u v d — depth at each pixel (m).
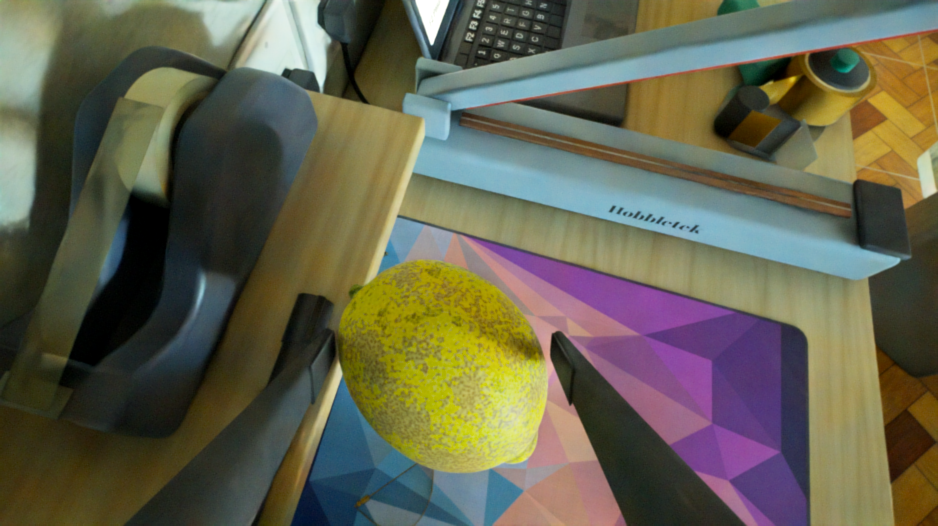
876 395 0.459
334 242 0.271
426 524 0.393
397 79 0.579
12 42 0.200
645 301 0.482
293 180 0.282
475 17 0.595
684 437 0.432
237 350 0.244
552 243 0.503
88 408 0.181
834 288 0.501
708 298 0.488
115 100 0.207
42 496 0.214
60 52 0.221
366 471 0.406
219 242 0.219
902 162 1.699
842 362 0.470
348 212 0.279
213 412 0.232
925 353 1.298
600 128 0.492
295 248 0.268
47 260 0.241
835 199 0.475
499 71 0.415
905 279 1.227
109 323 0.229
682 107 0.587
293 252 0.267
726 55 0.334
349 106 0.309
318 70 0.473
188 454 0.224
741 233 0.470
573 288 0.483
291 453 0.226
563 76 0.385
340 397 0.428
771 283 0.499
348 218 0.277
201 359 0.229
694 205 0.462
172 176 0.213
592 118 0.555
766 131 0.536
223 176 0.210
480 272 0.484
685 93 0.597
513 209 0.516
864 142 1.725
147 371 0.192
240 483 0.103
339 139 0.298
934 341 1.259
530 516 0.399
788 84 0.556
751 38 0.319
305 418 0.233
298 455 0.226
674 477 0.102
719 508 0.093
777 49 0.321
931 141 1.746
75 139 0.207
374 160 0.294
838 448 0.437
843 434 0.442
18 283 0.228
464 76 0.434
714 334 0.472
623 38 0.368
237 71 0.226
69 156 0.238
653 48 0.349
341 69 0.554
